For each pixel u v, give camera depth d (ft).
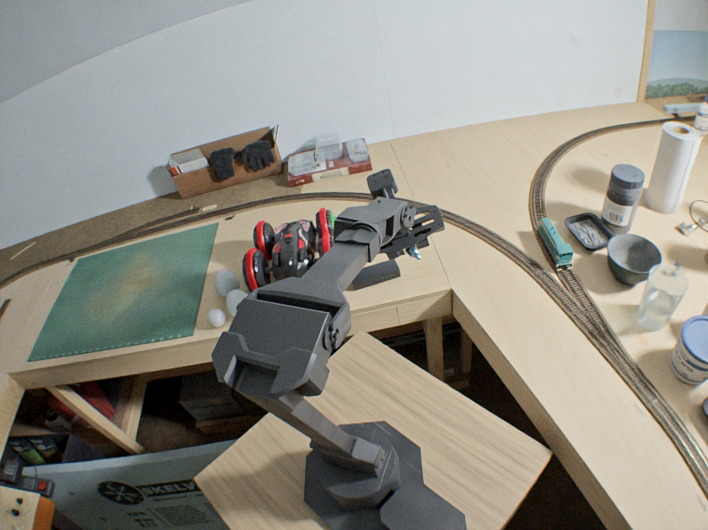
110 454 6.058
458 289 2.921
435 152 4.381
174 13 3.559
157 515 4.444
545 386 2.238
